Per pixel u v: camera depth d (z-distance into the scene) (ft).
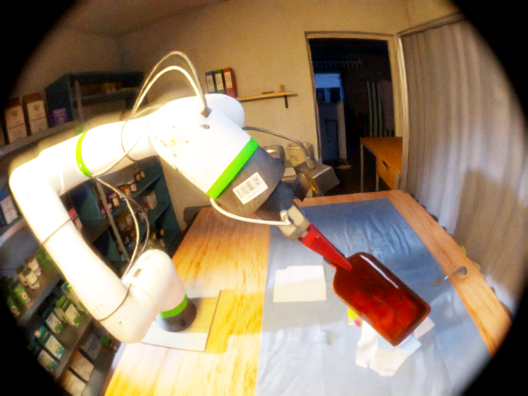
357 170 14.120
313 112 7.576
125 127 1.479
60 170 1.387
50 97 3.823
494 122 1.679
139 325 1.575
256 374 1.771
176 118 0.942
